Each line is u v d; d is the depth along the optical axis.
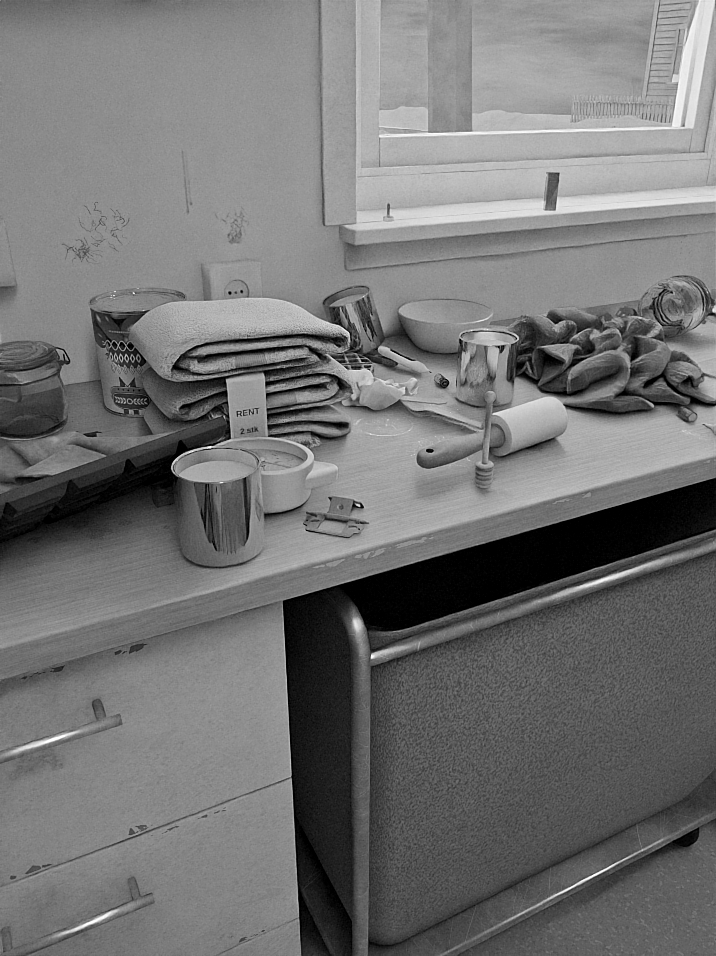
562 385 1.137
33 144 1.041
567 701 1.097
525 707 1.058
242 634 0.789
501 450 0.946
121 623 0.675
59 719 0.732
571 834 1.253
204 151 1.142
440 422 1.050
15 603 0.685
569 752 1.146
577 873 1.305
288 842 0.947
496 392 1.083
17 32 0.984
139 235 1.148
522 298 1.508
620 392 1.068
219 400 0.906
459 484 0.888
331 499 0.823
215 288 1.194
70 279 1.129
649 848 1.351
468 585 1.629
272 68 1.138
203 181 1.158
